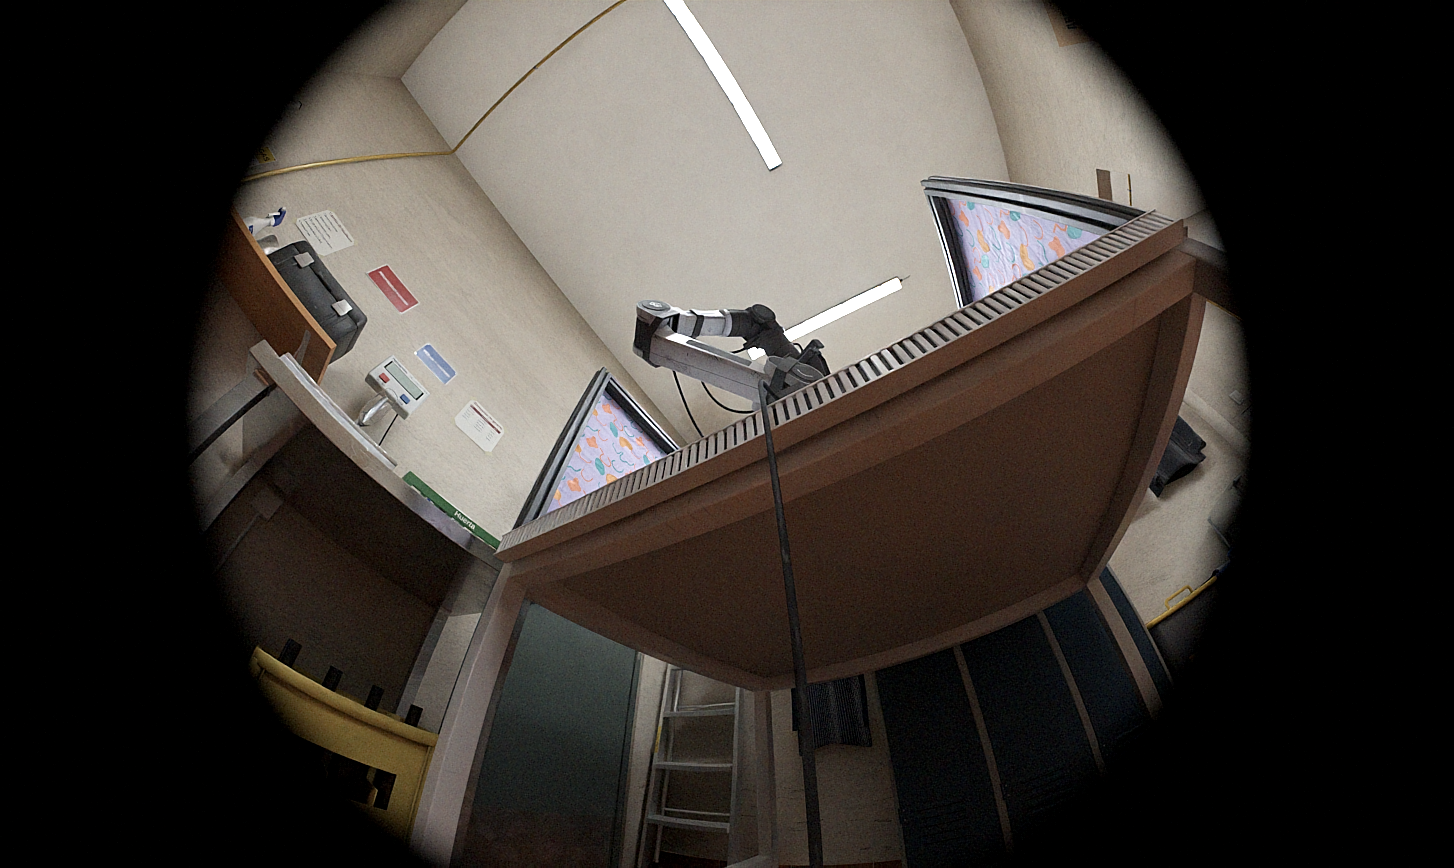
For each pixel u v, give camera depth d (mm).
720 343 2555
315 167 789
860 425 341
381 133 1131
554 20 1237
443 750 295
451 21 1112
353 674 556
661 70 1481
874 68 1421
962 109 1492
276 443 439
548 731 983
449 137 1585
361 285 976
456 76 1350
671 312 574
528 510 649
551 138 1682
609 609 684
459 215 1584
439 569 673
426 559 648
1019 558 596
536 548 501
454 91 1407
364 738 320
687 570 564
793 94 1560
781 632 756
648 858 846
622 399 1160
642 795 1090
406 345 1119
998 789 519
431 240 1362
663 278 2261
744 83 1531
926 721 775
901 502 457
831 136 1696
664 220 2029
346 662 556
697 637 777
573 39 1326
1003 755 580
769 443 277
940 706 786
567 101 1555
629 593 628
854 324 2441
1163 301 211
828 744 1089
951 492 447
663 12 1265
